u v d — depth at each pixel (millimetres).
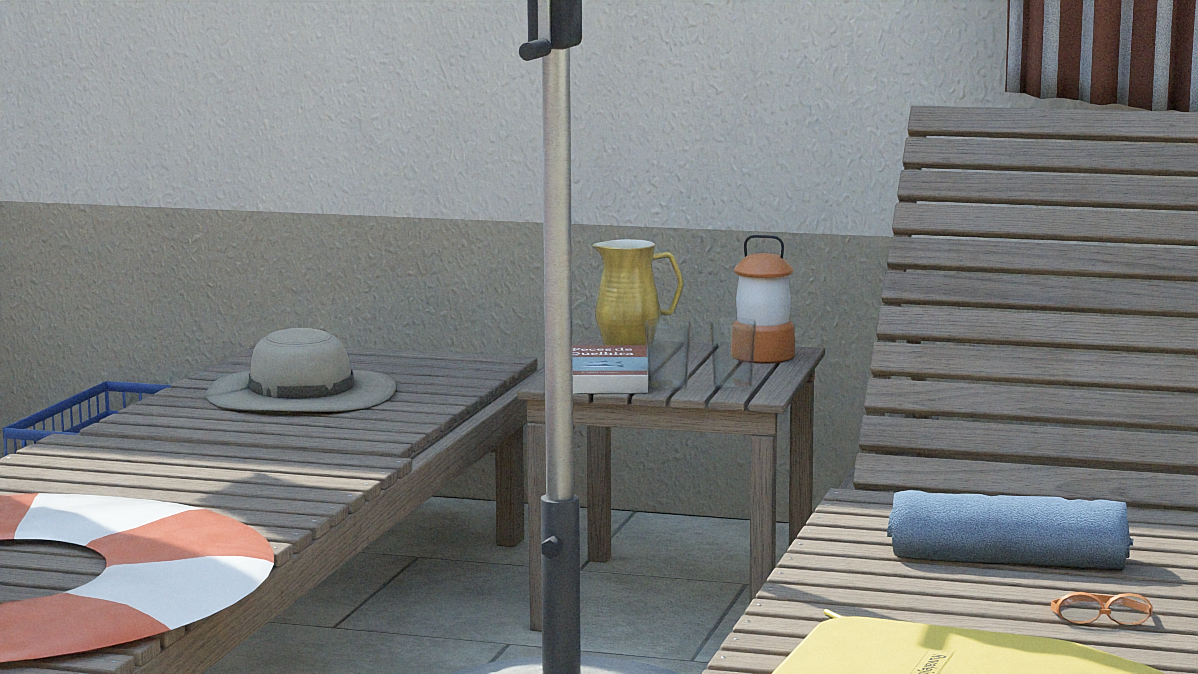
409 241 4440
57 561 3060
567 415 3163
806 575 2984
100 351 4674
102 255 4629
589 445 4062
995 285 3535
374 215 4449
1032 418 3399
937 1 4072
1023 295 3515
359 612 3843
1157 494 3283
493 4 4298
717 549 4177
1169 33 3831
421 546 4205
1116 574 2982
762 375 3757
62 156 4610
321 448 3643
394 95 4389
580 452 4430
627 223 4312
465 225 4402
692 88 4226
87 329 4673
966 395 3437
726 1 4176
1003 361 3457
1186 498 3271
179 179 4549
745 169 4229
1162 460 3312
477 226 4396
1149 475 3303
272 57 4442
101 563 3050
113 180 4589
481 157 4365
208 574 2941
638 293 3872
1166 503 3273
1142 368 3403
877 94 4134
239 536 3113
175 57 4498
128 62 4528
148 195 4574
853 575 2983
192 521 3174
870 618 2718
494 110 4339
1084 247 3541
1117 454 3332
